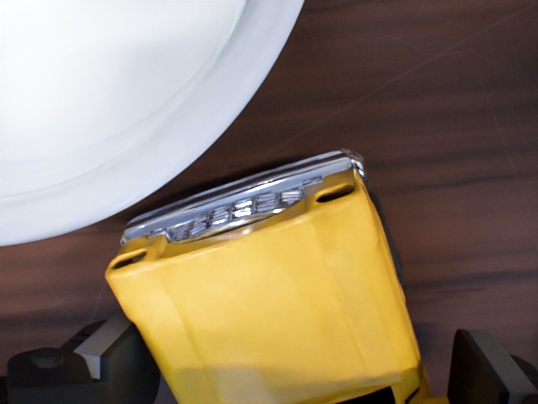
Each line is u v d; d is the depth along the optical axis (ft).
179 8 0.347
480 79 0.414
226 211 0.389
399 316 0.379
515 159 0.434
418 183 0.444
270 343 0.379
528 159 0.434
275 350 0.380
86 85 0.363
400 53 0.409
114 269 0.370
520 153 0.433
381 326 0.374
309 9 0.400
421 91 0.418
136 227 0.413
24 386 0.298
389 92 0.419
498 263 0.467
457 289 0.476
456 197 0.447
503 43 0.404
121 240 0.418
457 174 0.440
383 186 0.445
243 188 0.401
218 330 0.377
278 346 0.379
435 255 0.465
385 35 0.405
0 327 0.503
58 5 0.366
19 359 0.331
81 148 0.332
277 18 0.242
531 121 0.424
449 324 0.489
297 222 0.350
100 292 0.486
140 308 0.372
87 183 0.274
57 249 0.473
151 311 0.373
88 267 0.478
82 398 0.254
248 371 0.387
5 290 0.489
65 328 0.501
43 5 0.367
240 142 0.436
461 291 0.477
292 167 0.405
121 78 0.357
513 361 0.381
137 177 0.269
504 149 0.432
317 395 0.392
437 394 0.516
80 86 0.364
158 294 0.370
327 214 0.346
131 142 0.302
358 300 0.366
